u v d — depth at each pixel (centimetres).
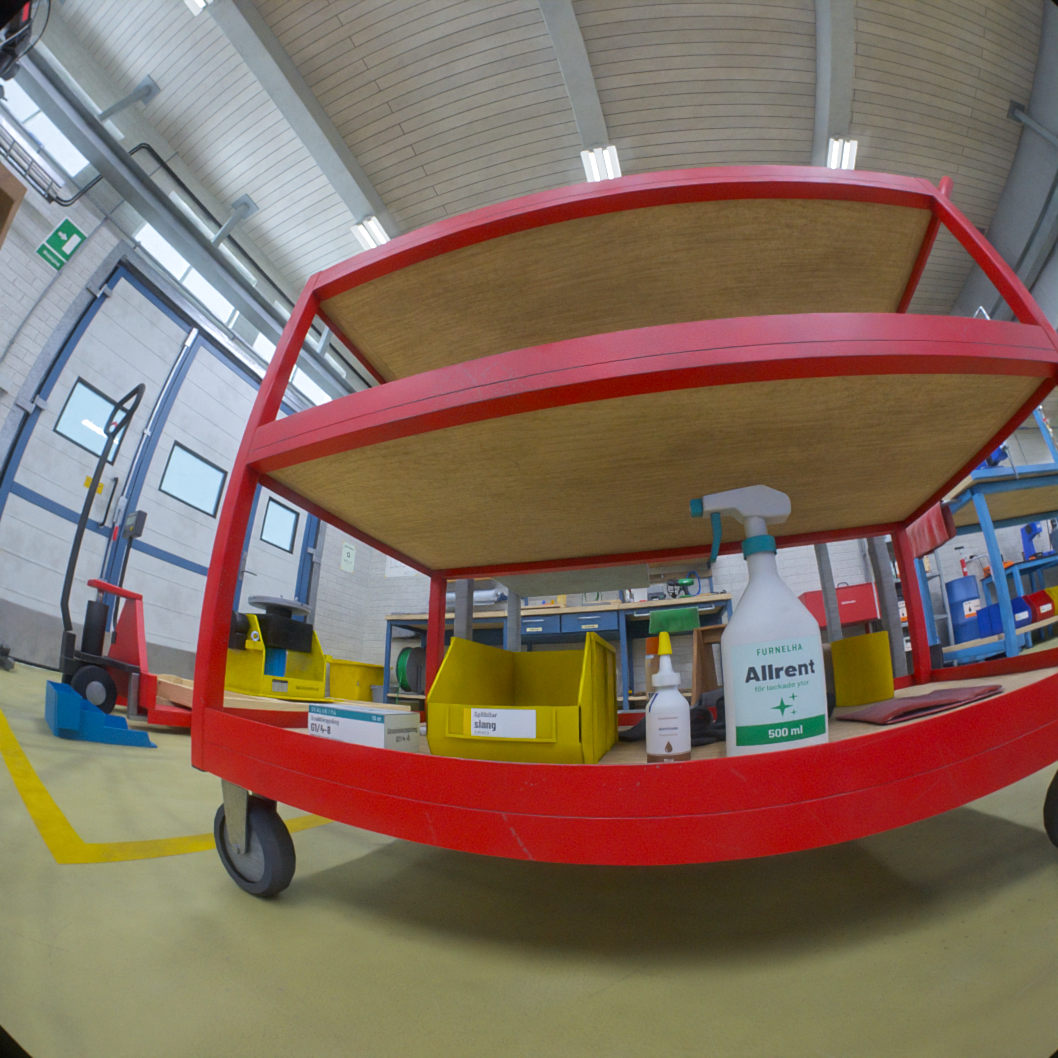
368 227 294.6
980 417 36.7
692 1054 12.6
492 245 56.0
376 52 166.6
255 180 245.0
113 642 109.7
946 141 160.2
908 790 18.4
